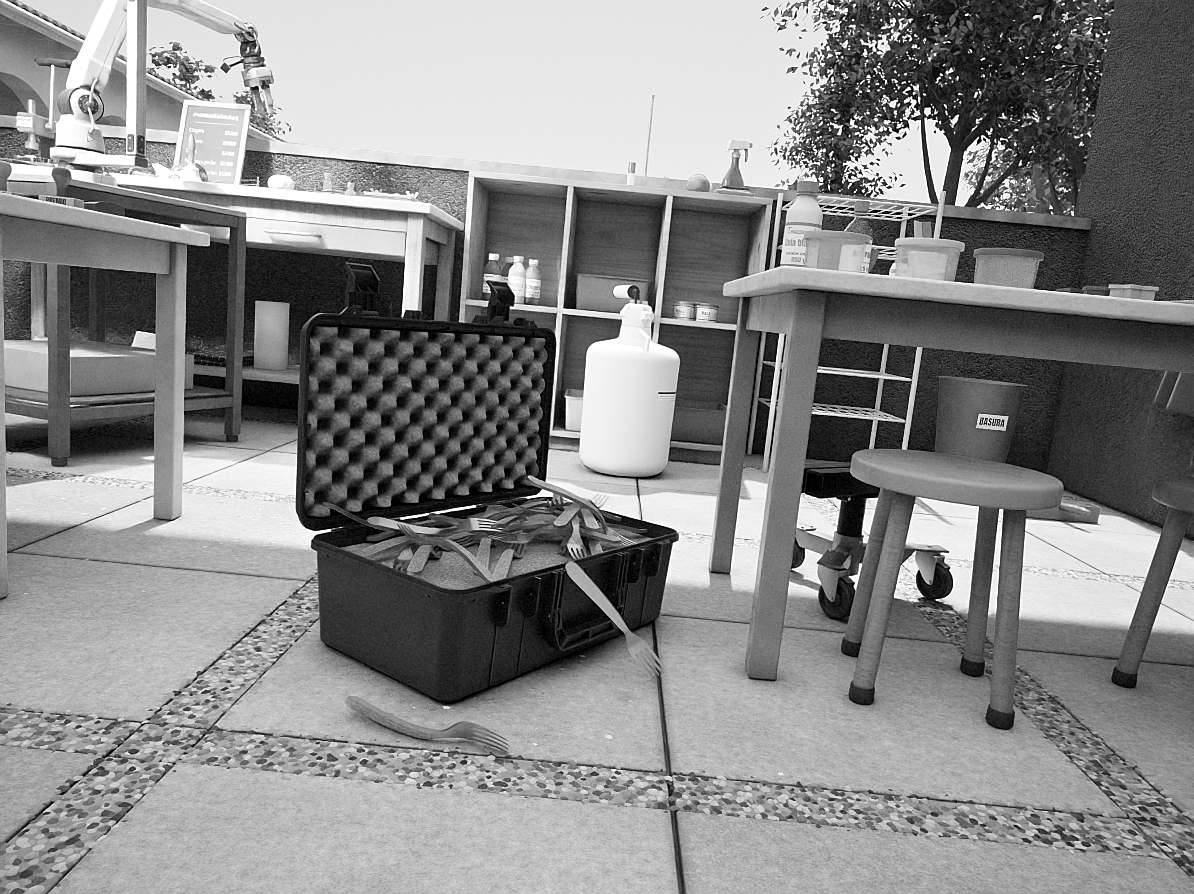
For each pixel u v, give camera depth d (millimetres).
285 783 842
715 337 3238
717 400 3275
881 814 889
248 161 3204
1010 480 1092
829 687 1195
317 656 1137
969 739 1077
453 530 1230
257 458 2368
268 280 3270
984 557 1247
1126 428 2836
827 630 1428
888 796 923
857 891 761
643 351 2513
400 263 3251
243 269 2497
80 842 727
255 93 2673
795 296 1123
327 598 1142
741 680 1191
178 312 1640
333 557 1109
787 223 1354
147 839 740
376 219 2683
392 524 1187
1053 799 951
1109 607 1714
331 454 1189
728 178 3037
